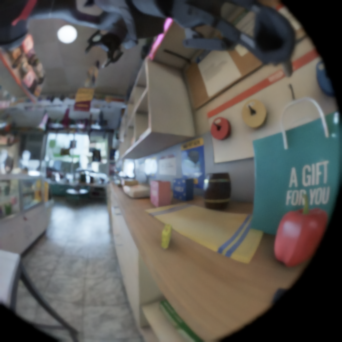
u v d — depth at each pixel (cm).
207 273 7.3
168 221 26.2
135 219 29.4
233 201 32.7
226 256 9.0
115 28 26.0
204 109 53.4
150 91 57.2
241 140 32.1
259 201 12.5
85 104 214.4
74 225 165.8
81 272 62.4
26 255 50.2
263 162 13.0
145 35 13.5
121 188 92.9
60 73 170.7
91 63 165.4
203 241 14.6
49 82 185.5
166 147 87.6
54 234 118.0
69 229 146.9
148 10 7.5
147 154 121.7
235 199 32.7
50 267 52.9
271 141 11.4
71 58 143.1
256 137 25.8
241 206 25.7
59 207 243.5
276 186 9.6
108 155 483.7
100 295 39.4
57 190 351.4
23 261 39.3
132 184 81.7
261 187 12.8
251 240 9.3
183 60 60.9
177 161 76.0
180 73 68.3
